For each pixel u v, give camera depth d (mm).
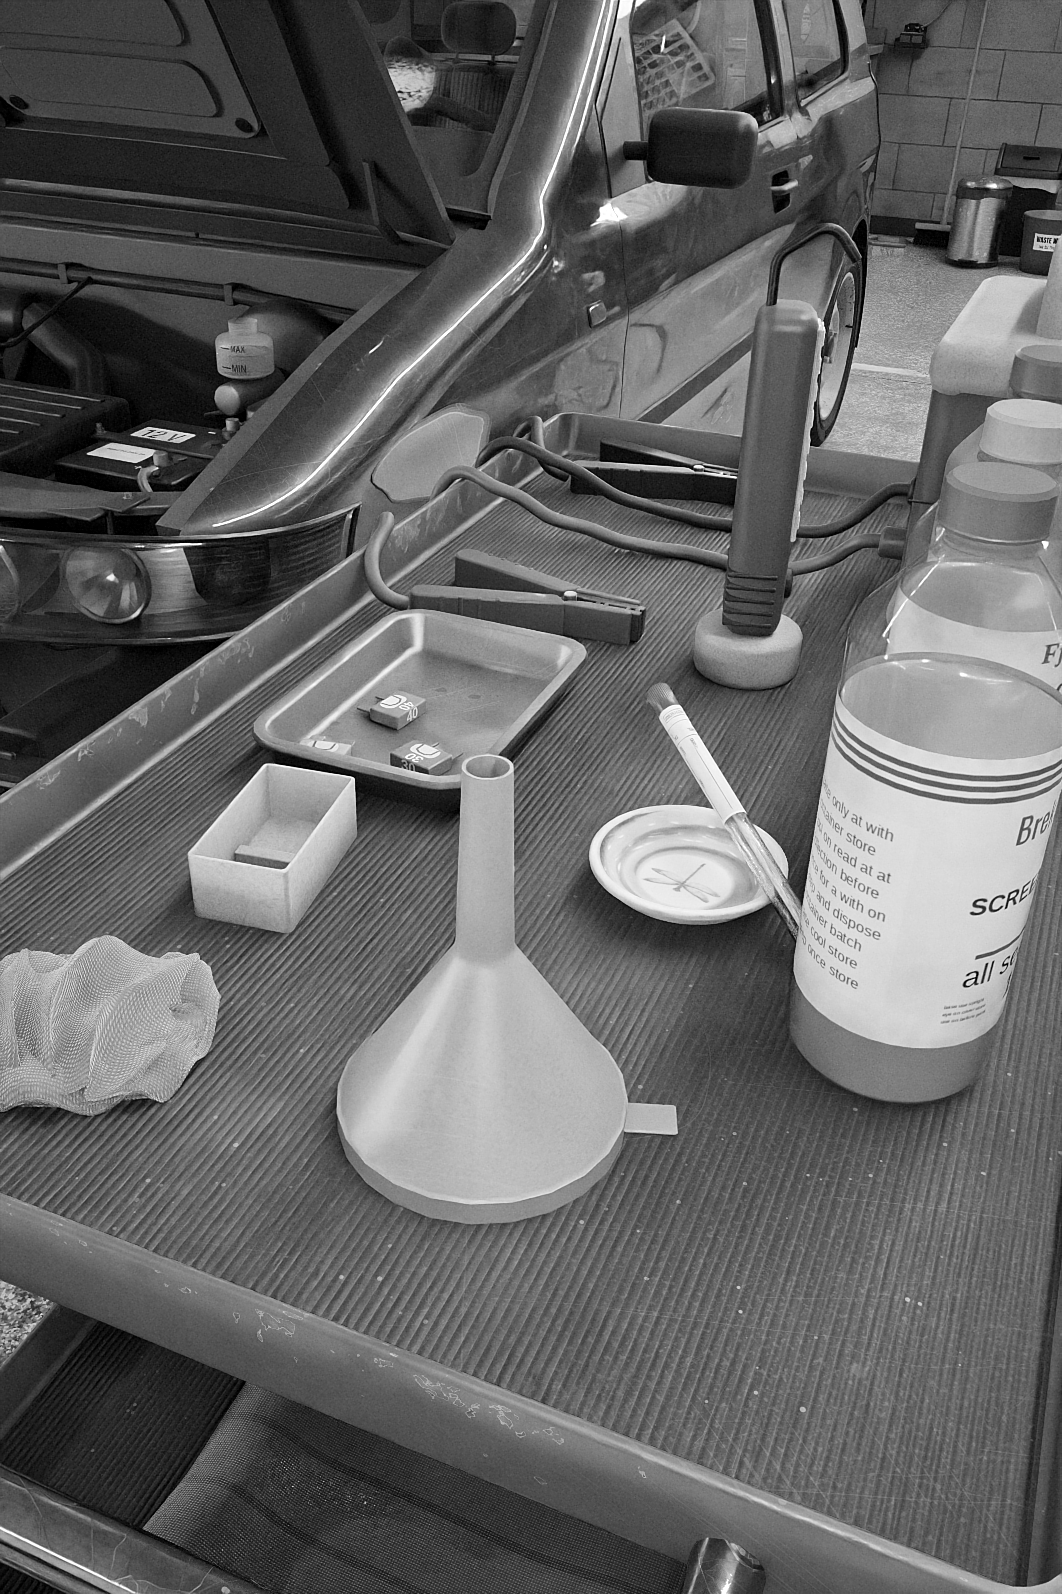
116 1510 760
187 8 1624
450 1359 459
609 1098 539
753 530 838
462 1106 505
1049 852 731
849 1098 570
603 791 772
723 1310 479
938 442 880
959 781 484
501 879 489
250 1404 796
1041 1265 499
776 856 683
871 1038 549
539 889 690
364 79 1630
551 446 1264
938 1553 408
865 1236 508
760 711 859
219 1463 761
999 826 494
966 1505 421
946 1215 518
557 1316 475
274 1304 433
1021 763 481
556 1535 745
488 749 802
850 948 537
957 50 6893
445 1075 507
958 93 6977
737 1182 529
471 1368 457
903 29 6940
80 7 1678
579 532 1080
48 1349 826
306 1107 557
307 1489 761
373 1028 598
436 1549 738
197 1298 443
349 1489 765
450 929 660
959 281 6385
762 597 859
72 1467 781
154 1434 799
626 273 2189
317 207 1913
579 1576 724
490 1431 414
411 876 696
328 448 1543
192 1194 517
